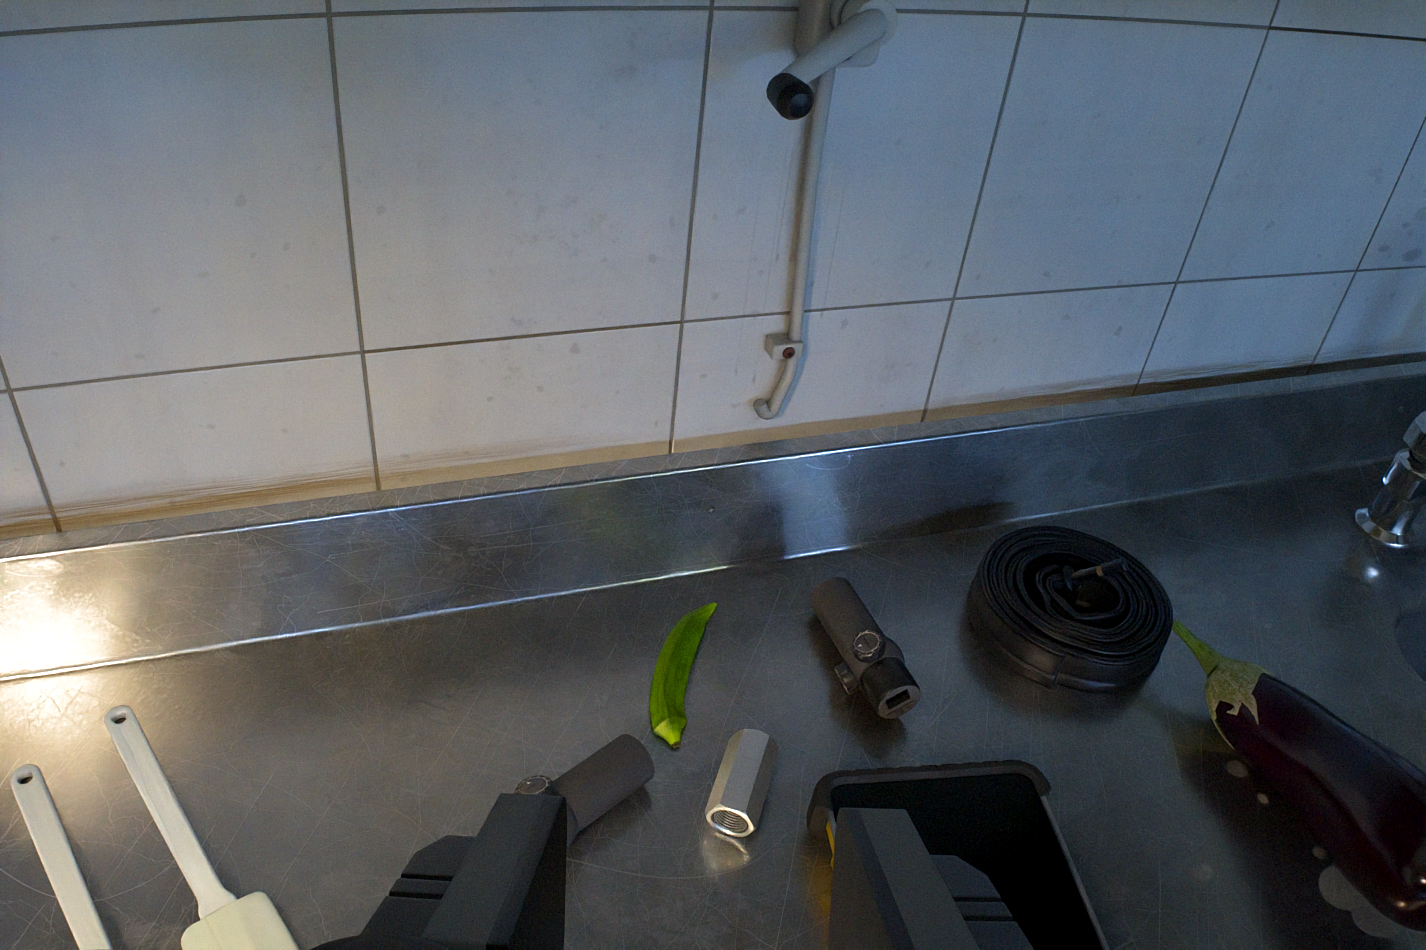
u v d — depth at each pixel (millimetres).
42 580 620
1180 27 669
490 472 726
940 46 629
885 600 784
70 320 569
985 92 658
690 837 617
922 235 712
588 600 759
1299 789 629
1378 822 573
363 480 698
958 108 659
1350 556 870
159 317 585
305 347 626
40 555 609
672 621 750
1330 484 950
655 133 610
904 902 88
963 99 656
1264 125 741
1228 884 615
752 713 692
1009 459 819
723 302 698
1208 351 875
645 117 602
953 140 673
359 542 677
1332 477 959
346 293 613
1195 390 863
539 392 698
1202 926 592
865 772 614
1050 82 667
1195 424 864
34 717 635
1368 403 927
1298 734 640
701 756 662
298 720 656
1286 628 794
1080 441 832
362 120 554
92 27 484
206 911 542
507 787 632
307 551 669
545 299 656
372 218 590
